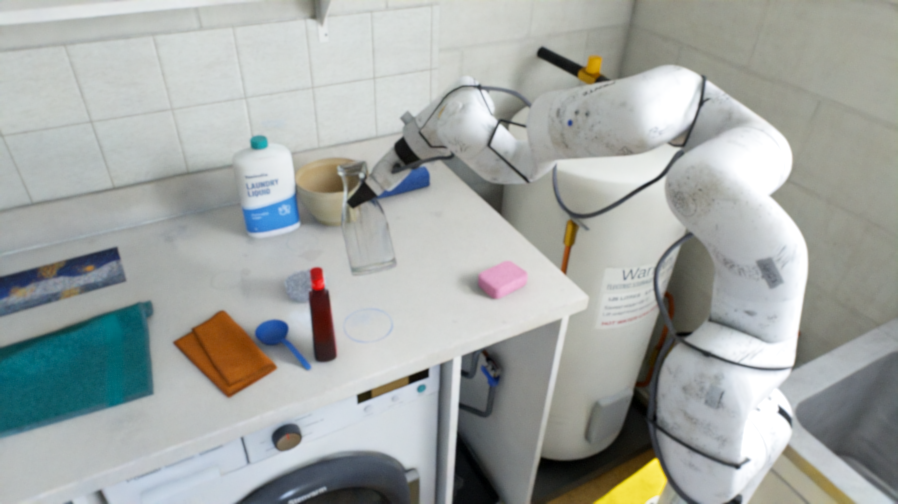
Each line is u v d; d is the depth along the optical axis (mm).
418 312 1098
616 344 1553
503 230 1324
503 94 1604
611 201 1282
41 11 872
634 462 1910
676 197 581
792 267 568
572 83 1699
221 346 1007
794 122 1327
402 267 1206
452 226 1332
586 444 1806
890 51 1123
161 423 885
